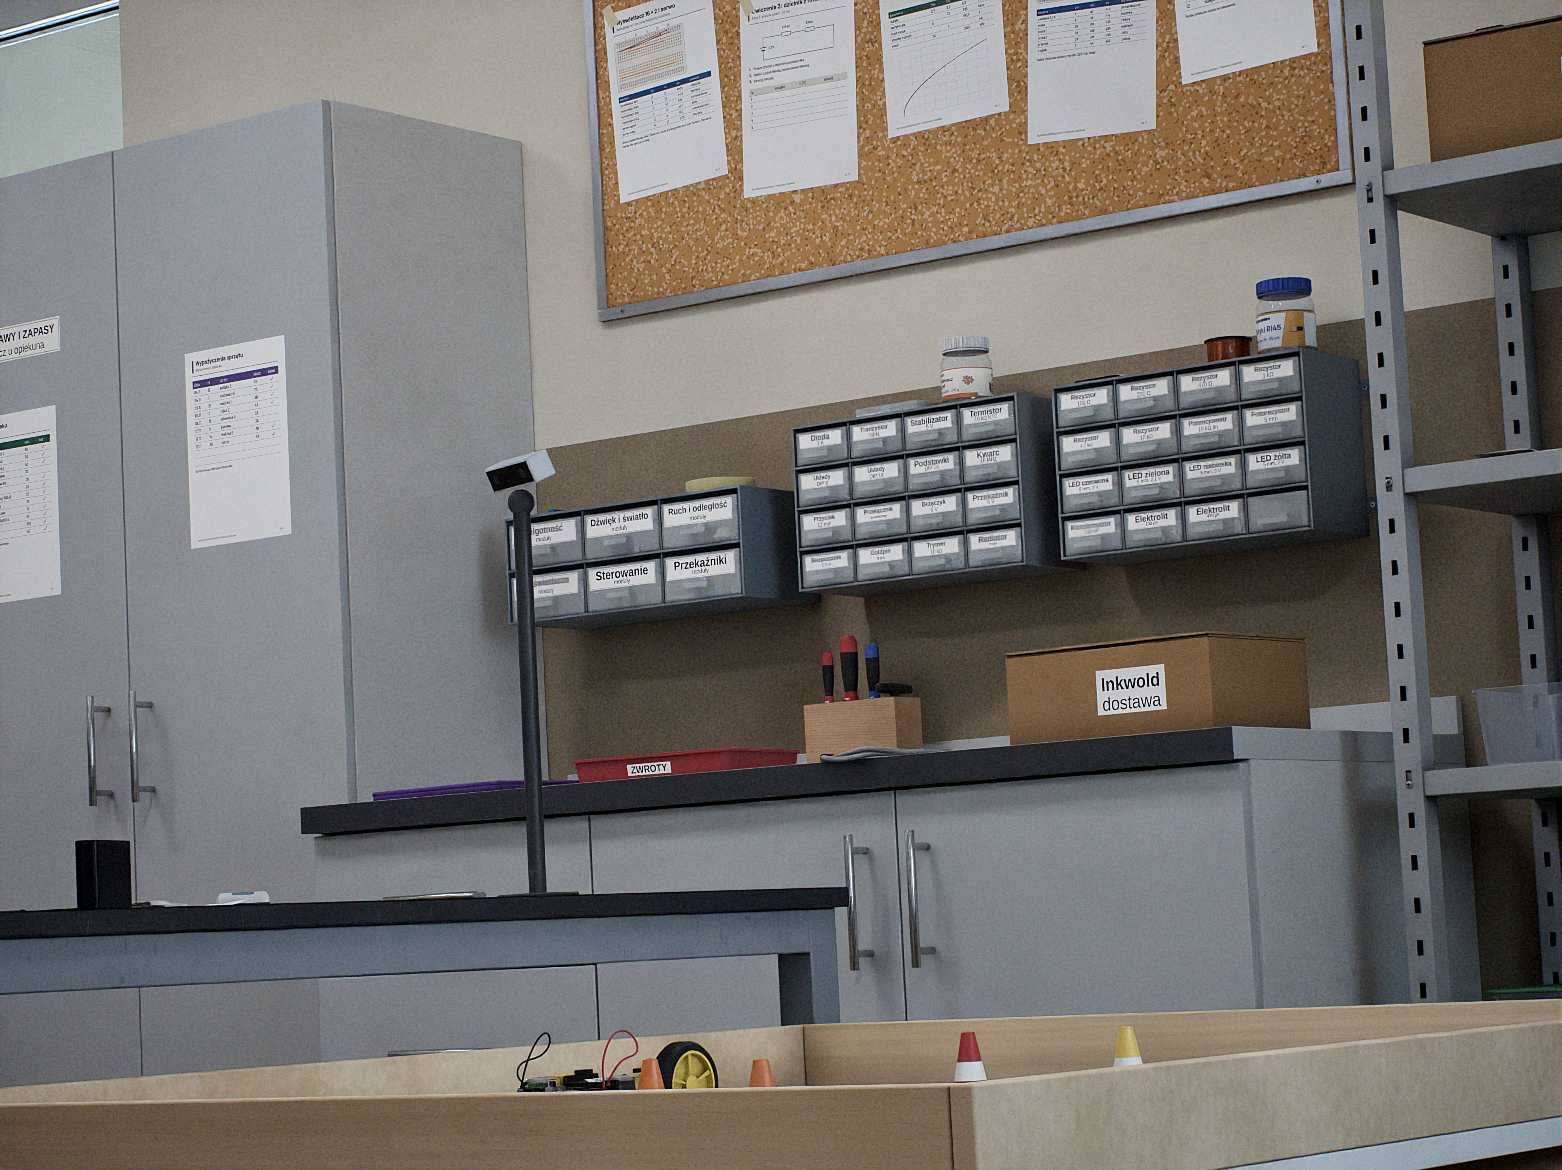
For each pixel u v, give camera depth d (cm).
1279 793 429.8
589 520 536.4
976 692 516.0
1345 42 484.7
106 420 561.5
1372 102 437.8
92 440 563.1
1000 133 516.9
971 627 517.1
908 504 506.3
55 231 570.6
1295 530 469.0
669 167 552.9
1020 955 440.5
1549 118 430.4
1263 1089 200.9
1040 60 513.3
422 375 548.6
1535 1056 228.4
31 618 569.5
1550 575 463.3
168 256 555.0
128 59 628.1
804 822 461.0
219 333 547.5
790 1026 330.1
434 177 555.3
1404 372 436.2
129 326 559.4
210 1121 209.8
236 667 541.8
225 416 545.8
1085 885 435.5
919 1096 180.3
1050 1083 183.9
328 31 599.5
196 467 549.0
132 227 560.1
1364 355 481.7
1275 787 429.2
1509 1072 225.3
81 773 560.9
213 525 546.2
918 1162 180.1
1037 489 497.8
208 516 546.9
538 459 369.7
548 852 486.2
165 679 550.8
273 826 535.6
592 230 563.1
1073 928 436.2
